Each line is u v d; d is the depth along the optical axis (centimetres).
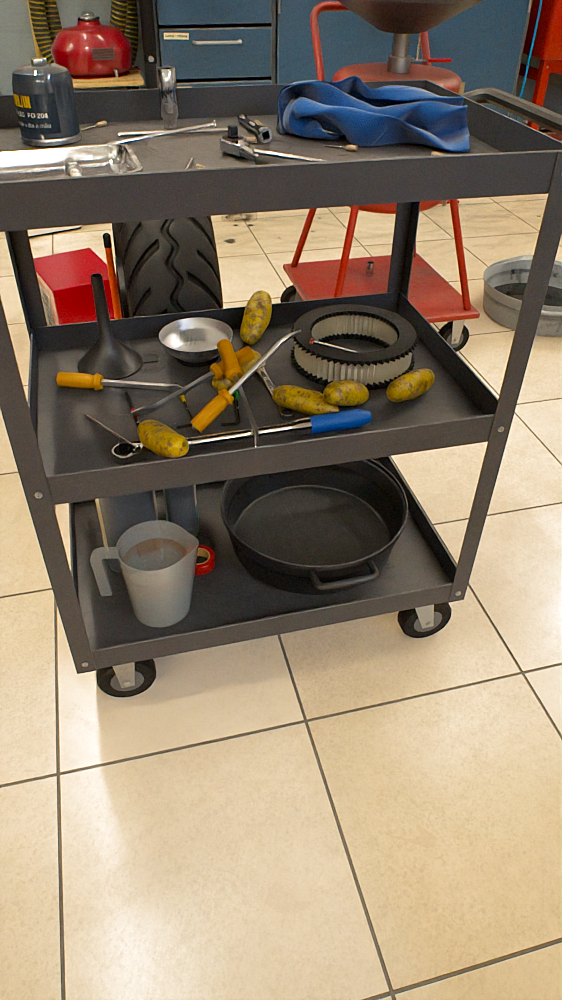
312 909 96.0
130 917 94.8
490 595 140.8
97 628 116.0
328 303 125.9
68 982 88.8
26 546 149.7
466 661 128.4
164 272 128.9
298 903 96.6
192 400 106.4
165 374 112.2
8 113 95.2
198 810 106.5
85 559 128.2
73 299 204.4
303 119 91.5
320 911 95.8
